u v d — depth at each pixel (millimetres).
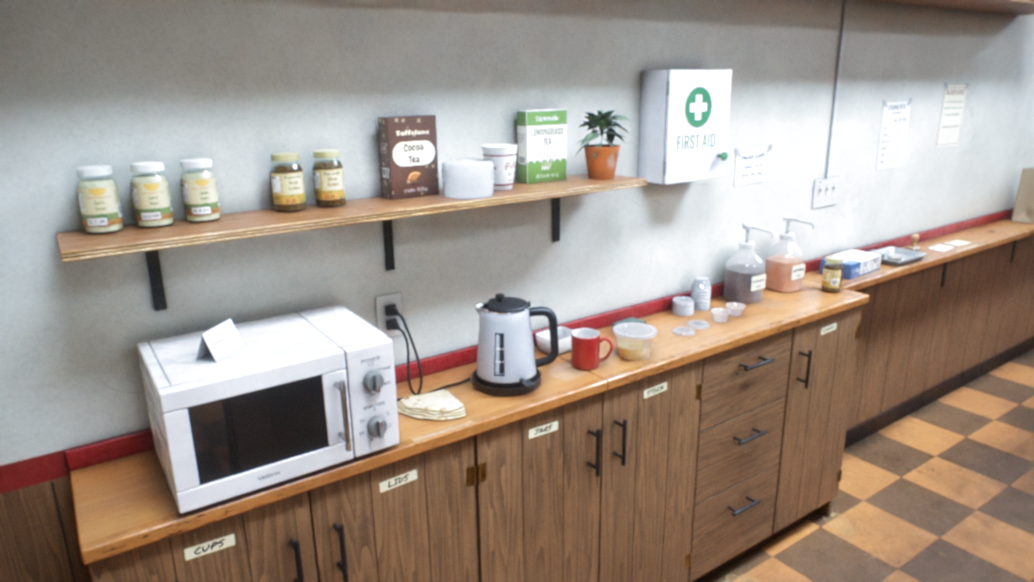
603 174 1919
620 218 2184
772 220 2632
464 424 1613
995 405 3723
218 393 1257
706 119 2130
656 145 2097
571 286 2131
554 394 1760
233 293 1563
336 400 1394
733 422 2240
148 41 1362
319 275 1668
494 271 1956
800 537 2684
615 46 2022
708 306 2379
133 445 1497
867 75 2776
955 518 2780
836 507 2867
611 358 1981
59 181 1330
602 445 1910
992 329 4039
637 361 1957
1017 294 4139
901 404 3559
